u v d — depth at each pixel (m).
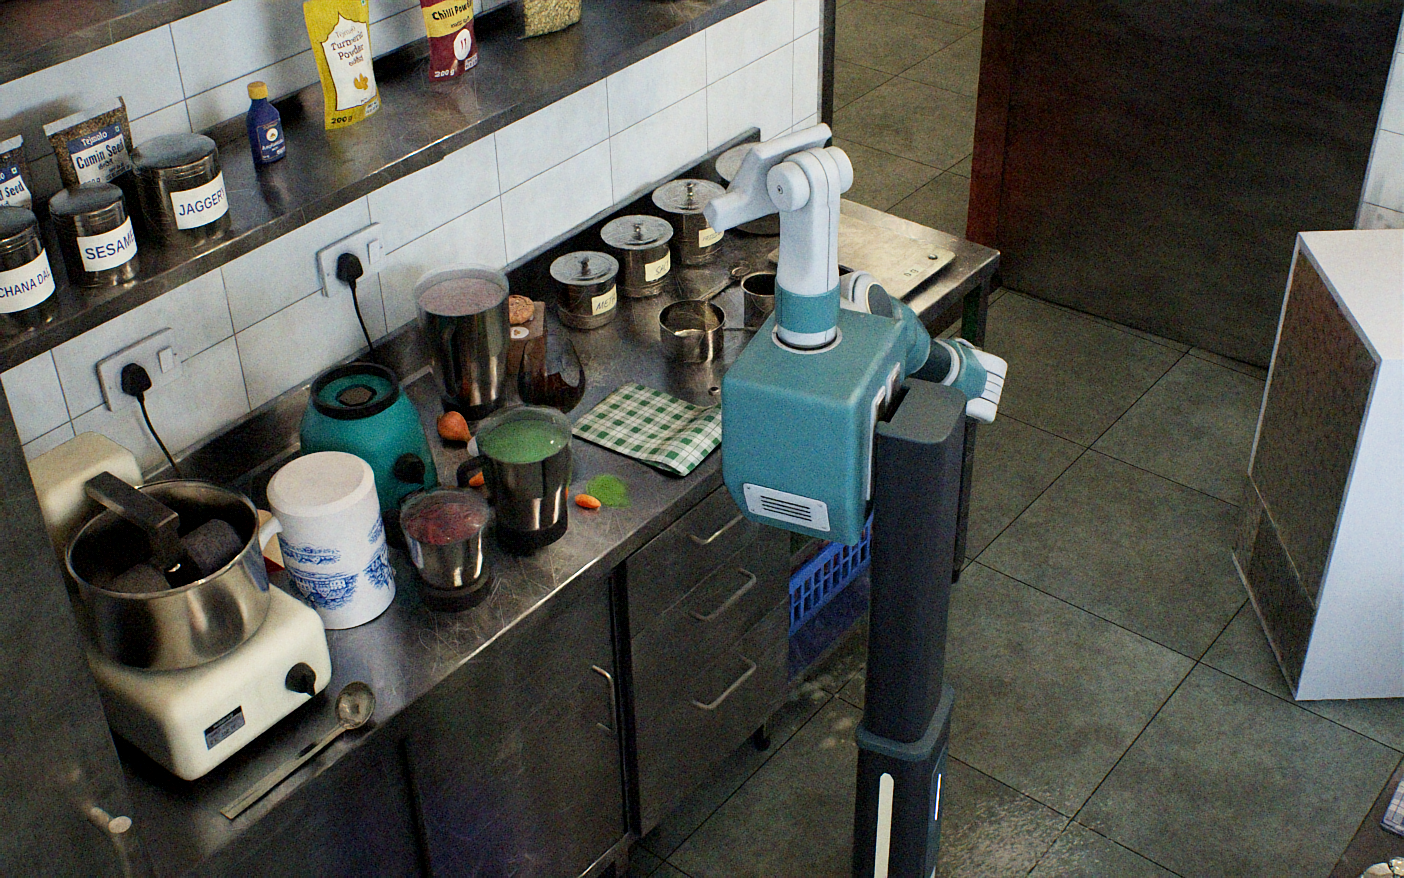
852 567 3.545
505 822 2.657
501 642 2.431
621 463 2.759
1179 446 4.240
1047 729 3.436
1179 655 3.610
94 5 2.017
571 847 2.851
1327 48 3.999
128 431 2.553
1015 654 3.621
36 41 1.926
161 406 2.586
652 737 2.891
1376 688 3.456
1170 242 4.499
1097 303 4.730
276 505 2.327
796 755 3.387
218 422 2.690
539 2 2.767
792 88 3.670
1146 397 4.423
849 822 3.240
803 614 3.421
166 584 2.141
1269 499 3.591
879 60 6.296
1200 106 4.261
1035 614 3.726
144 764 2.221
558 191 3.161
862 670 3.587
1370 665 3.418
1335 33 3.971
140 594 2.048
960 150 5.655
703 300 3.059
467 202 2.973
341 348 2.851
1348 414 3.149
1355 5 3.912
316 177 2.388
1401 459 3.117
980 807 3.266
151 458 2.607
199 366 2.618
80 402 2.464
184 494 2.249
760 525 2.932
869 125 5.828
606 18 2.871
